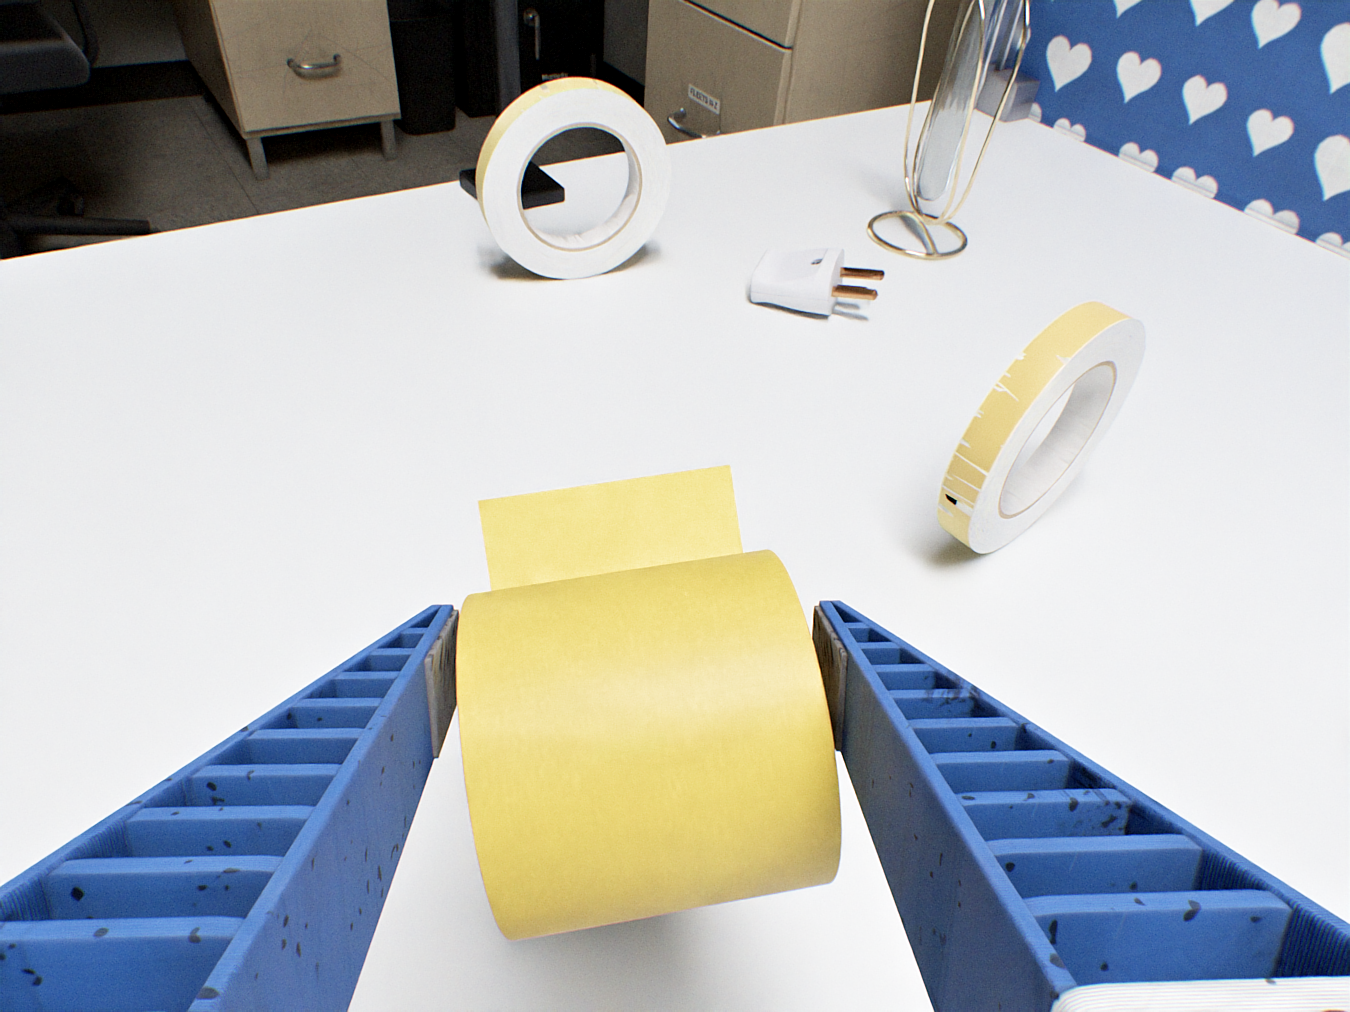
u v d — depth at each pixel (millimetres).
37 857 292
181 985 84
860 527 439
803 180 745
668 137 1557
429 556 403
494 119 2732
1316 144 709
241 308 539
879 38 1311
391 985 272
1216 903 87
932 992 108
